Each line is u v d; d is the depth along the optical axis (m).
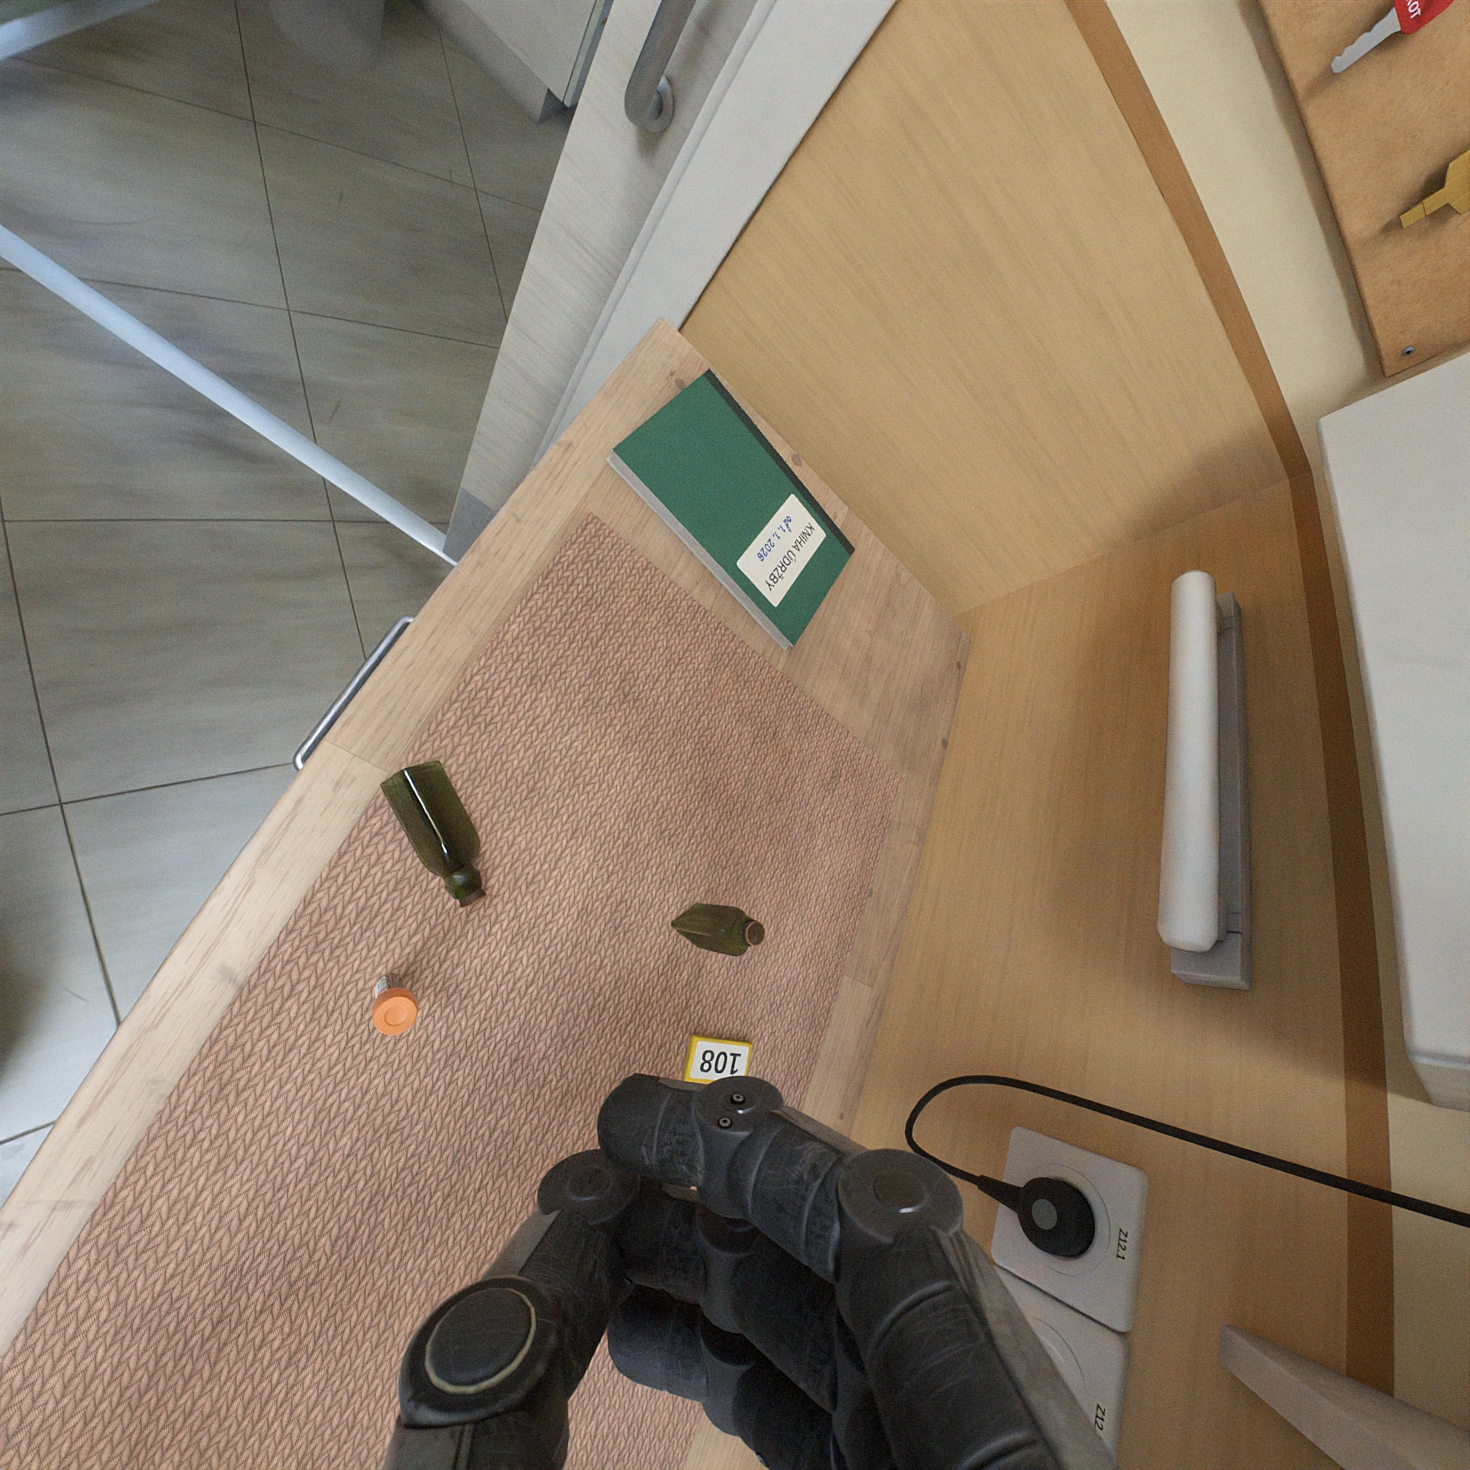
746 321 0.512
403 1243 0.276
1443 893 0.200
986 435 0.527
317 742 0.360
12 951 0.720
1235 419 0.439
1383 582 0.269
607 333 0.555
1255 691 0.398
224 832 0.883
